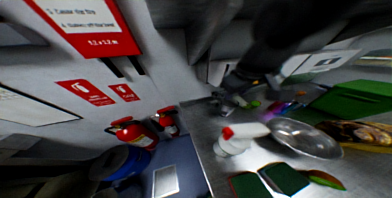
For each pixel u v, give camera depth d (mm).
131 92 426
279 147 328
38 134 480
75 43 225
